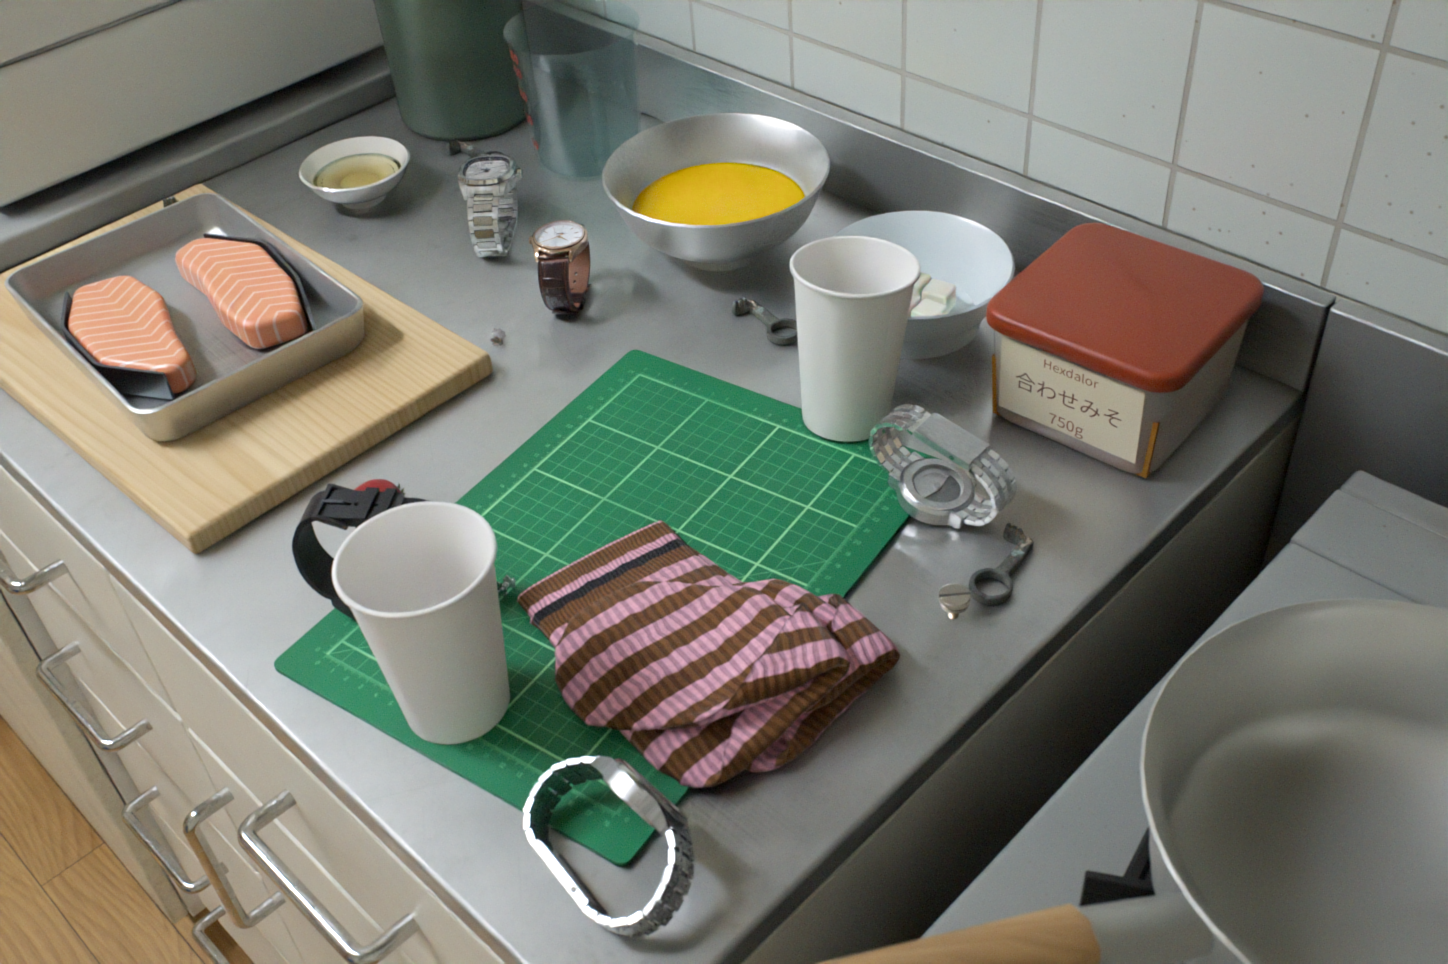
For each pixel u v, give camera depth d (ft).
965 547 2.396
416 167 3.507
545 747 2.113
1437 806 1.801
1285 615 1.755
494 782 2.070
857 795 2.030
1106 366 2.362
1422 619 1.743
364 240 3.260
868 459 2.563
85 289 2.920
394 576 2.104
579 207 3.316
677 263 3.110
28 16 3.135
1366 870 1.739
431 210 3.345
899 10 2.935
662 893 1.824
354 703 2.199
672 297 3.012
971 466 2.550
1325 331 2.549
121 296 2.892
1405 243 2.410
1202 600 2.771
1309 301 2.540
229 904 3.052
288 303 2.836
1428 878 1.726
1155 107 2.620
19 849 5.206
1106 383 2.398
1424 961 1.646
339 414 2.687
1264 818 1.803
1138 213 2.773
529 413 2.740
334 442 2.624
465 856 1.991
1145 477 2.485
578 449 2.632
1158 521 2.416
